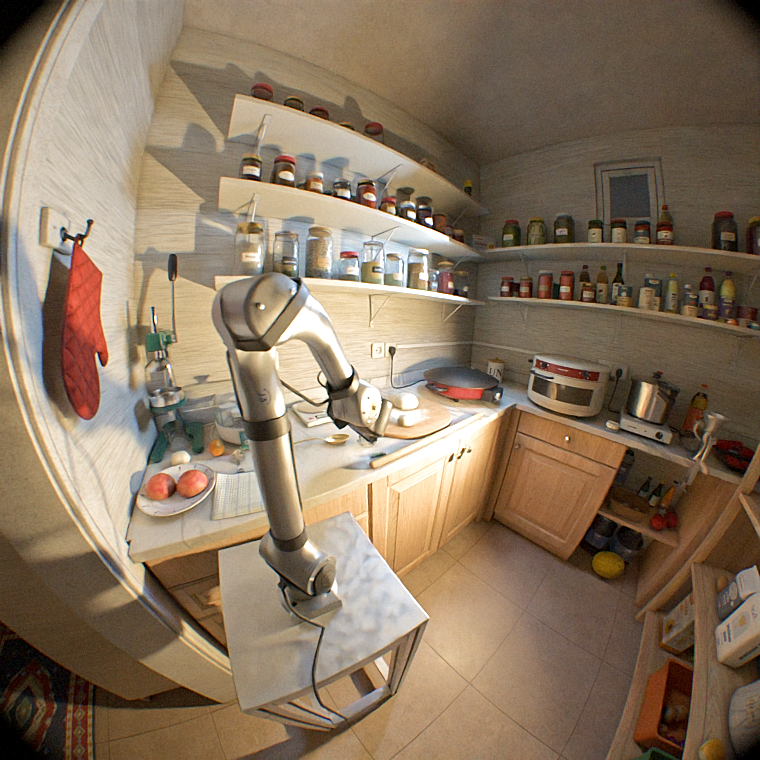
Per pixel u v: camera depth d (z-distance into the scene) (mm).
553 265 1248
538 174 1140
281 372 972
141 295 558
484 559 1153
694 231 580
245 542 441
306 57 539
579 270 1131
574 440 974
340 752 295
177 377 703
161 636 252
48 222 124
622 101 481
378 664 565
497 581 1004
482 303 1388
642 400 769
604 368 895
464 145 1213
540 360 1070
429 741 339
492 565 1107
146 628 231
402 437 805
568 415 1018
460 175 1337
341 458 679
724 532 363
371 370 1280
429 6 316
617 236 791
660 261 745
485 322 1724
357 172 908
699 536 479
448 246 1176
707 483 556
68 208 166
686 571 454
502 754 257
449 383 1123
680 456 579
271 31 371
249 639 221
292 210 728
